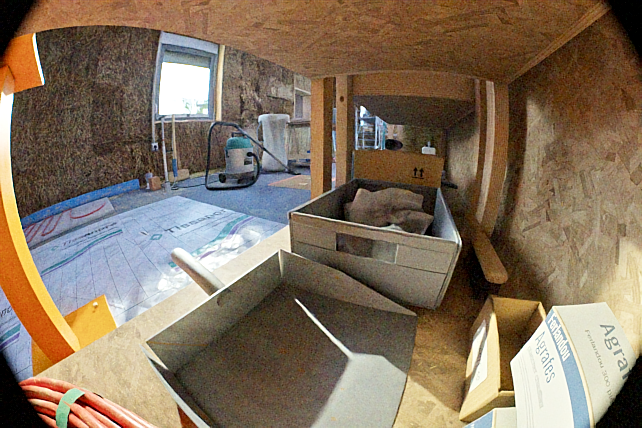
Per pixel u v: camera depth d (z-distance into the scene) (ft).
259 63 11.982
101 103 4.271
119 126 5.444
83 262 1.604
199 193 5.702
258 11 0.616
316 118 1.913
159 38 5.382
